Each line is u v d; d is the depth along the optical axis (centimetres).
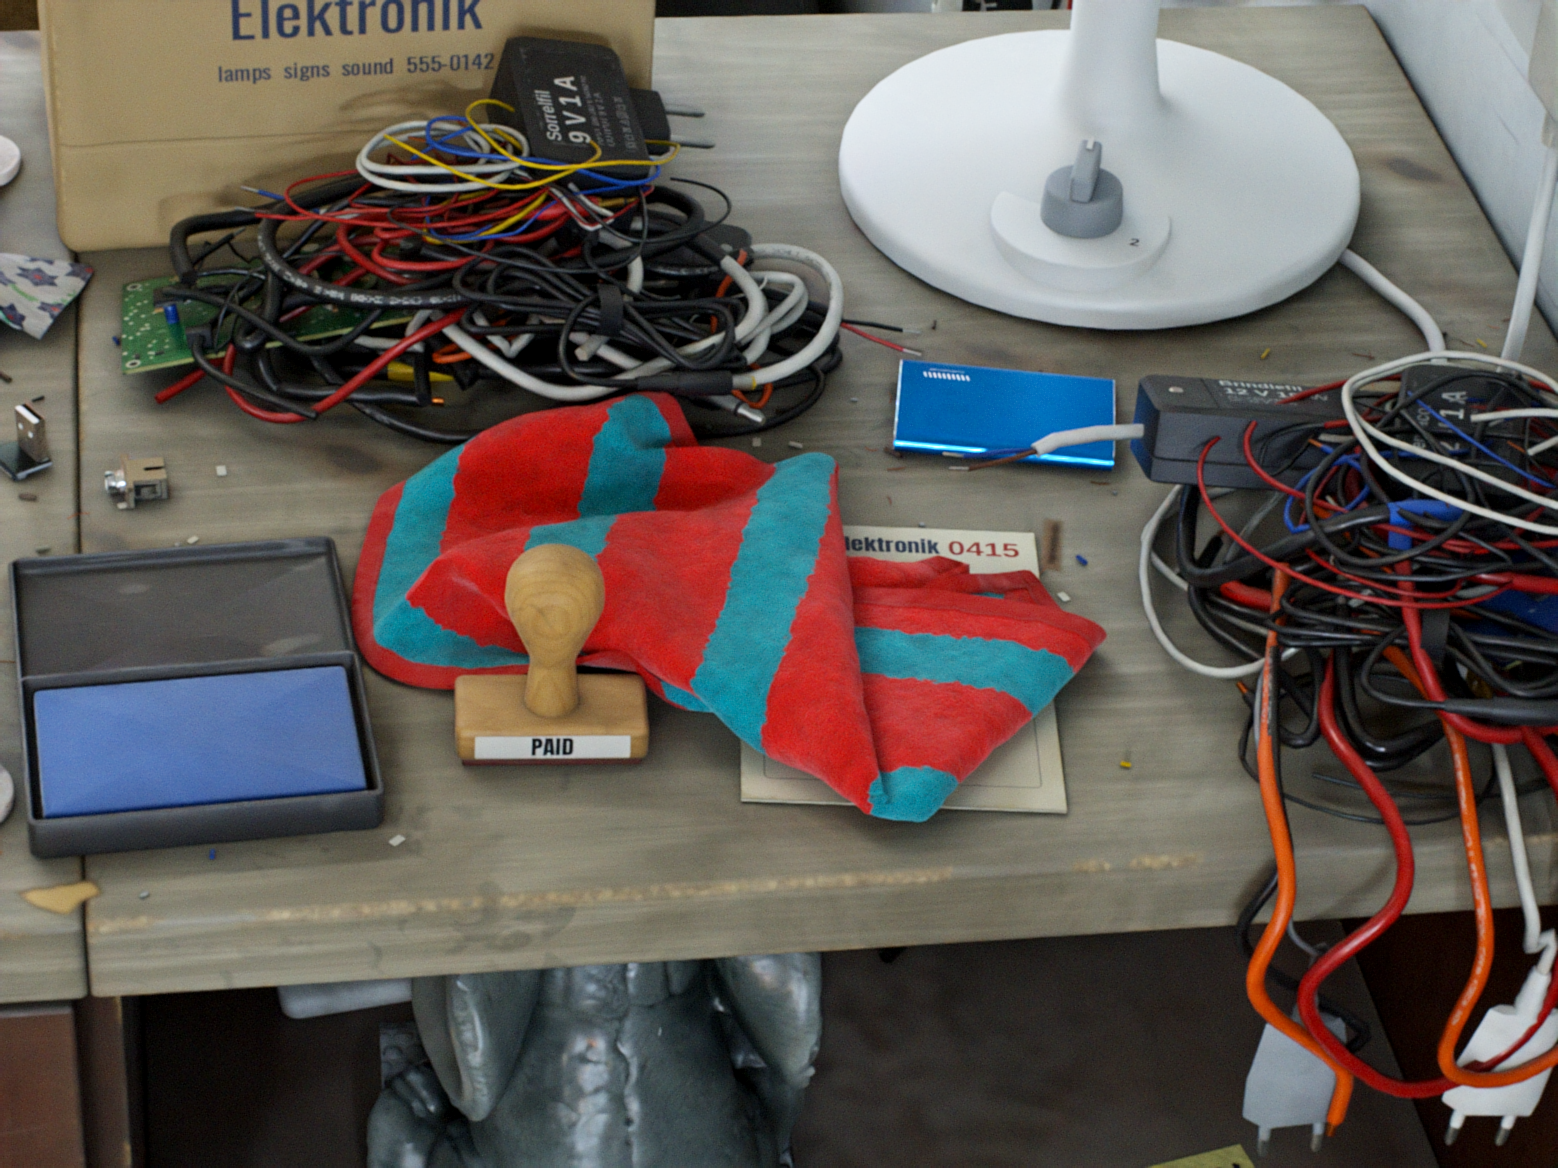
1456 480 122.0
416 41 137.5
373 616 122.8
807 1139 153.4
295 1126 152.1
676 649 118.6
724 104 152.0
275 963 113.2
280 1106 152.9
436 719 119.7
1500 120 148.3
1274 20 160.9
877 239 143.6
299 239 134.0
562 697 117.2
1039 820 117.7
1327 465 121.6
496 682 118.7
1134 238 140.6
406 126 131.7
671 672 118.5
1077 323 140.0
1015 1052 158.3
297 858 114.0
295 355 134.8
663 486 128.9
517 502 128.3
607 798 117.1
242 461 130.1
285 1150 151.0
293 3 135.5
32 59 151.2
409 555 126.0
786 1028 136.5
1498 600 121.9
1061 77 144.7
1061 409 134.5
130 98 136.5
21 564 123.5
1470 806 116.8
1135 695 123.1
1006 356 138.6
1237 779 120.0
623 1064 137.1
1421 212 148.9
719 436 133.1
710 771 118.5
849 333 139.2
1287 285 141.7
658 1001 137.4
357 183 134.3
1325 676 120.6
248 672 119.2
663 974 137.1
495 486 128.1
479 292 128.3
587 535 122.4
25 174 144.2
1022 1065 157.7
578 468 128.4
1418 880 118.9
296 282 129.1
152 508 127.6
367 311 133.3
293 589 124.1
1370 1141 155.5
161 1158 150.2
